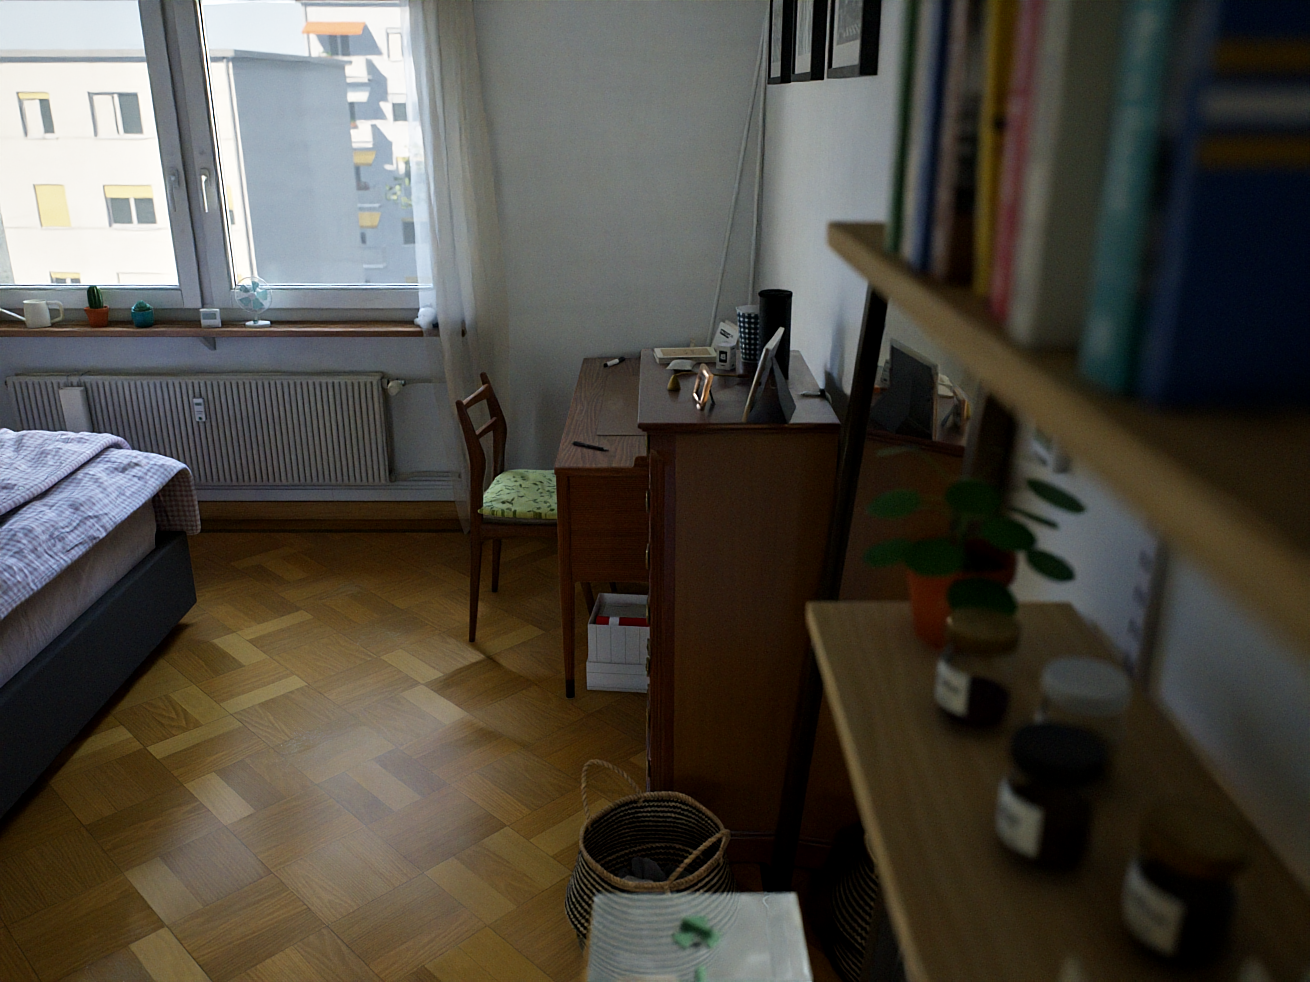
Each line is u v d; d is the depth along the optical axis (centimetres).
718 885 220.7
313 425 455.0
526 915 248.0
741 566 232.4
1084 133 45.6
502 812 283.7
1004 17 57.1
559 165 432.3
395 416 466.4
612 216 438.9
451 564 433.7
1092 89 45.1
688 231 440.9
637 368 423.0
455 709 331.3
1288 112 35.6
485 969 232.7
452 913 248.6
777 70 359.4
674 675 241.1
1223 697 82.9
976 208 63.2
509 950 237.9
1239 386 38.6
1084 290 47.8
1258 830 78.1
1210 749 84.9
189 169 434.9
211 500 475.7
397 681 347.1
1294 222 36.7
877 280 75.4
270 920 246.5
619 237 441.7
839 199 254.8
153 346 456.2
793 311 339.1
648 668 253.1
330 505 477.9
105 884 257.7
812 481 226.1
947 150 63.6
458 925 245.0
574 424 350.9
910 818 76.9
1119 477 36.2
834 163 261.9
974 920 67.4
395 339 455.4
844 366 248.2
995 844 74.3
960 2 60.9
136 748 311.4
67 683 301.7
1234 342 38.1
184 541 376.9
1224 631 82.8
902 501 94.8
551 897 253.6
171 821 280.1
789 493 226.9
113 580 337.3
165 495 375.2
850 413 202.6
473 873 261.4
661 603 236.3
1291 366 38.3
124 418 453.2
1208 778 81.5
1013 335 50.6
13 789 276.3
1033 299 47.9
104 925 245.0
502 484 376.2
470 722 324.4
